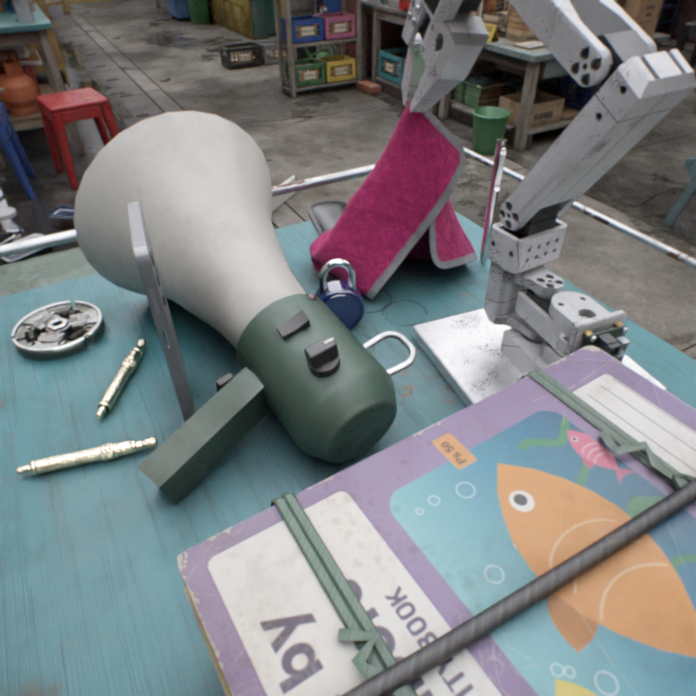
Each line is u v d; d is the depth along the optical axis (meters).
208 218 0.456
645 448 0.286
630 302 2.212
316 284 0.609
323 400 0.364
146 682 0.300
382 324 0.551
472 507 0.266
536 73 3.252
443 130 0.519
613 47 0.321
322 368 0.366
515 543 0.251
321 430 0.367
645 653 0.213
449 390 0.476
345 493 0.273
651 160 3.400
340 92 4.658
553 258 0.452
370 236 0.553
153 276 0.341
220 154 0.489
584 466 0.284
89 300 0.588
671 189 3.061
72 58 5.758
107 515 0.382
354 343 0.399
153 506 0.387
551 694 0.203
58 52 4.136
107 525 0.375
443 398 0.468
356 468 0.285
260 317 0.408
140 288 0.527
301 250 0.668
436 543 0.251
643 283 2.320
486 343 0.502
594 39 0.323
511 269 0.437
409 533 0.255
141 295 0.595
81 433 0.441
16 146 3.112
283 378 0.384
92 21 7.538
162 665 0.306
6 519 0.380
